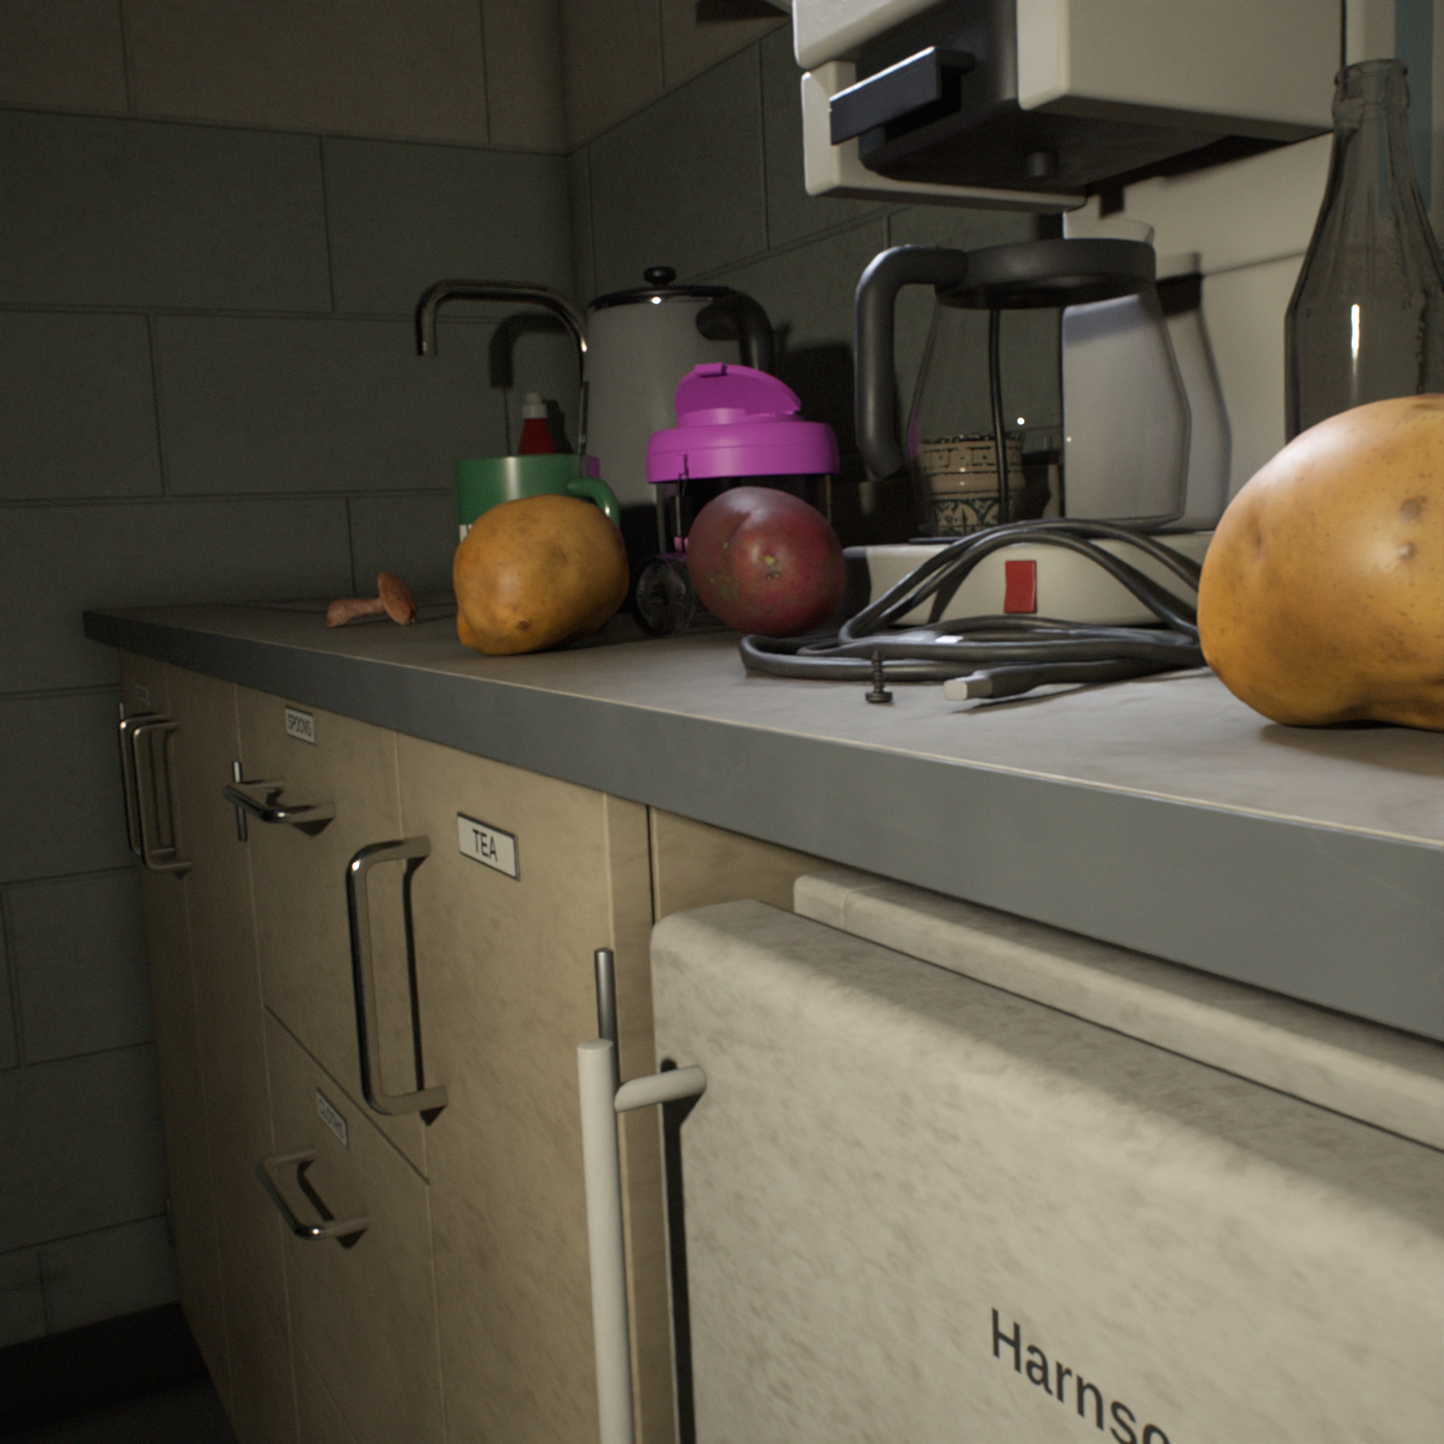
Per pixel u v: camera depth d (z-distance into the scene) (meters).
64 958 1.685
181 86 1.667
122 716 1.675
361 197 1.770
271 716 1.037
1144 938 0.278
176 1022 1.567
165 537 1.699
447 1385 0.823
